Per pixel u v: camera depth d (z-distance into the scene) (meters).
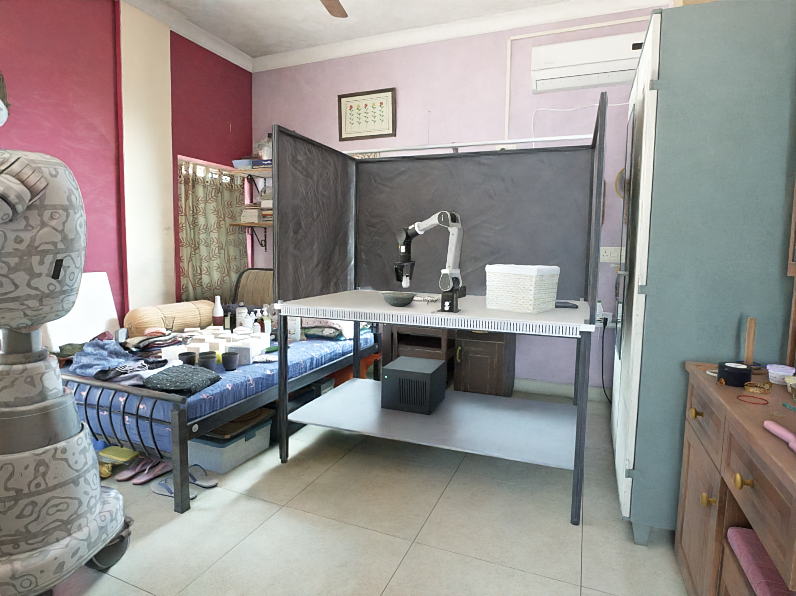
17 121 2.589
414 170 2.901
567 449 2.028
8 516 1.209
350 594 1.453
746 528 1.112
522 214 2.685
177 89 3.601
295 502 1.983
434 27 3.593
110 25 3.064
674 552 1.671
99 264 3.090
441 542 1.724
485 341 3.046
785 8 1.414
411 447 2.560
